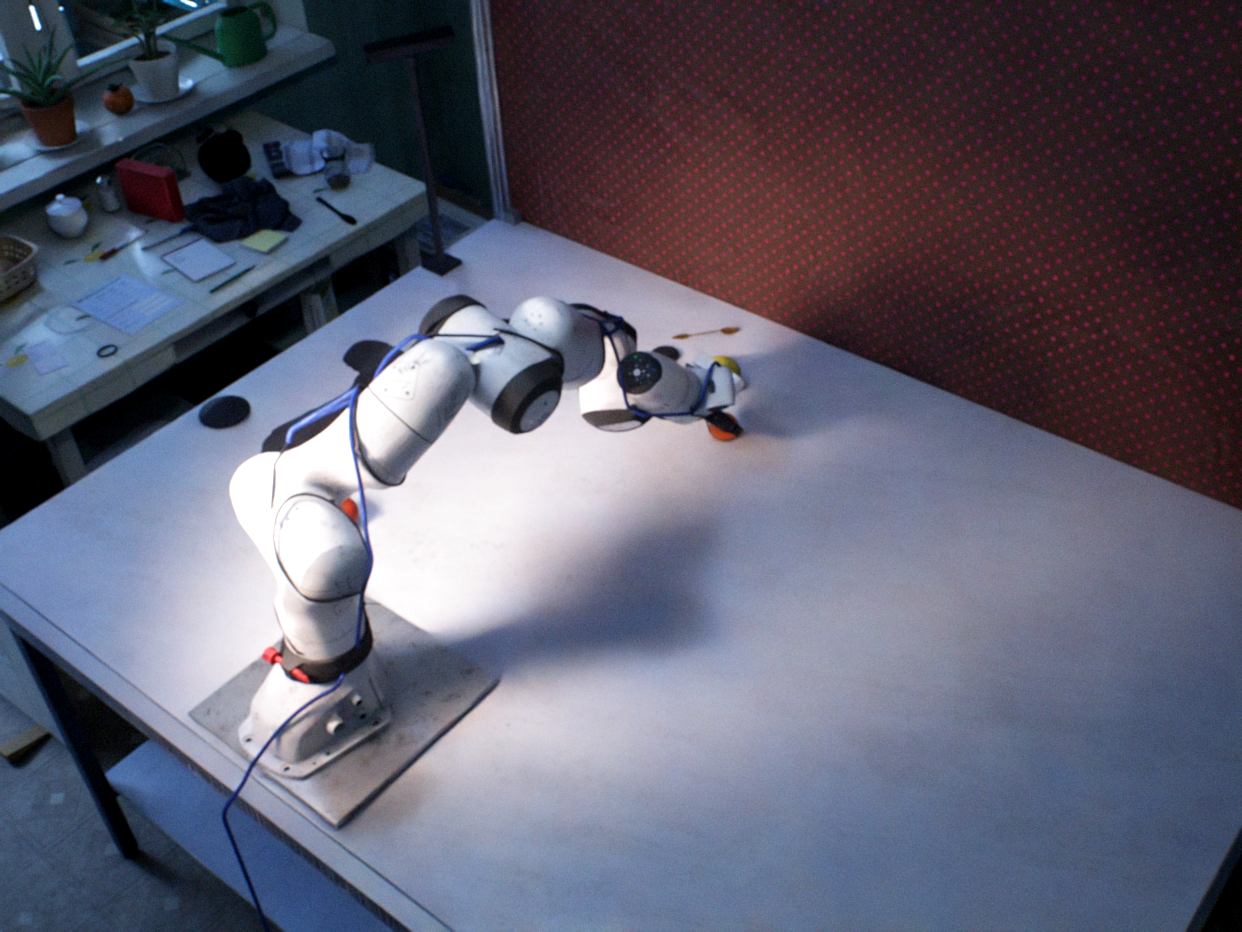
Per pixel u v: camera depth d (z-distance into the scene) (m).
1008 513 2.224
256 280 3.047
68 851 2.826
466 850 1.788
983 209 2.210
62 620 2.127
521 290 2.765
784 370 2.533
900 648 2.018
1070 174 2.079
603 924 1.701
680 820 1.810
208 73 3.580
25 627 2.123
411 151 4.234
